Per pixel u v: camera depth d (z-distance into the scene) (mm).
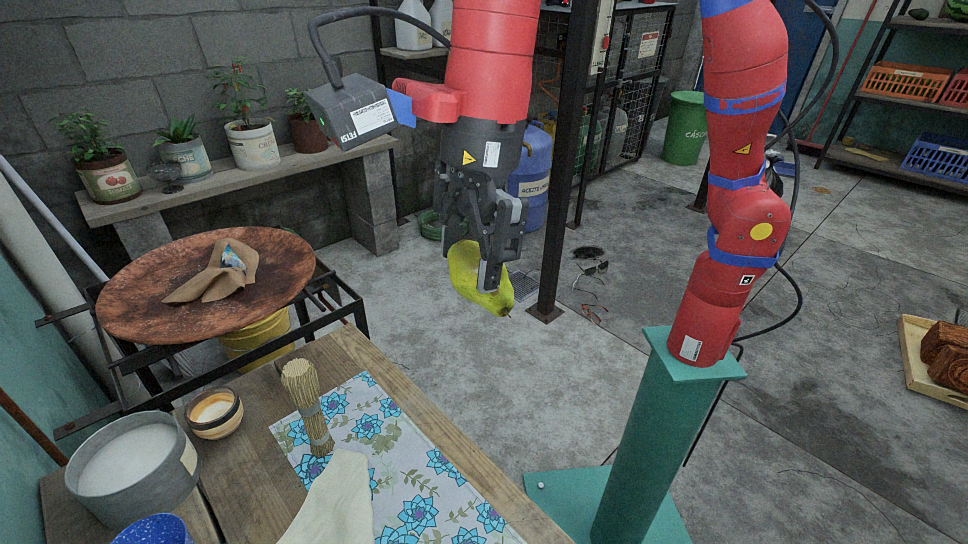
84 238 1784
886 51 3466
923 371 1839
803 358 1908
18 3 1405
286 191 2276
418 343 1945
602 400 1708
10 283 1003
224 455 660
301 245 1180
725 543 1294
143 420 628
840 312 2166
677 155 3670
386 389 765
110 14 1557
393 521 585
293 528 575
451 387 1748
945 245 2706
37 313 1089
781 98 548
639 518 1073
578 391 1742
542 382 1776
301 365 571
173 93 1778
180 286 1046
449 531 576
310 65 2089
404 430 699
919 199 3238
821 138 3982
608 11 2083
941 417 1669
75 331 1247
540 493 1394
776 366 1868
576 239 2695
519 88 355
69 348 1216
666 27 3138
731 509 1375
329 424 705
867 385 1791
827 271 2455
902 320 2062
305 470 642
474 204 402
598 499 1381
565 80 1517
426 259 2489
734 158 633
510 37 333
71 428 799
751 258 649
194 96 1830
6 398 623
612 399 1713
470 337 1981
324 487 611
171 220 1971
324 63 316
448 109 323
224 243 1117
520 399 1706
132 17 1599
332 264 2434
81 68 1566
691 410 830
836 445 1564
